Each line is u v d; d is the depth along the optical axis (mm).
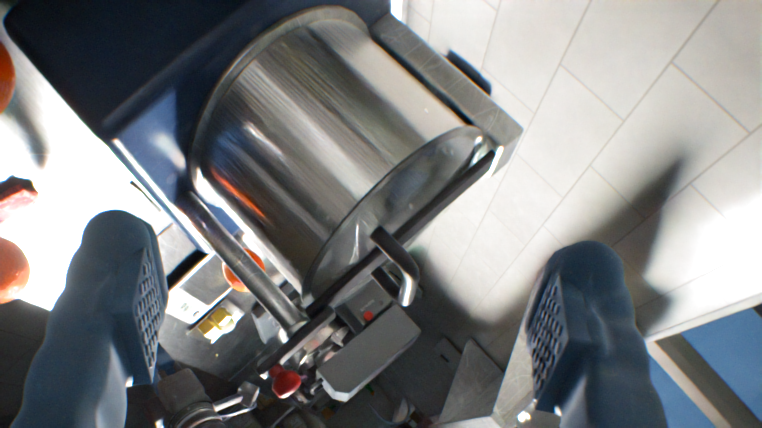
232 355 1627
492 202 921
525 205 838
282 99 382
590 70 528
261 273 465
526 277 1024
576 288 128
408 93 388
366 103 375
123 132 369
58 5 377
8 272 548
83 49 369
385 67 397
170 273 963
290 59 383
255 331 1598
